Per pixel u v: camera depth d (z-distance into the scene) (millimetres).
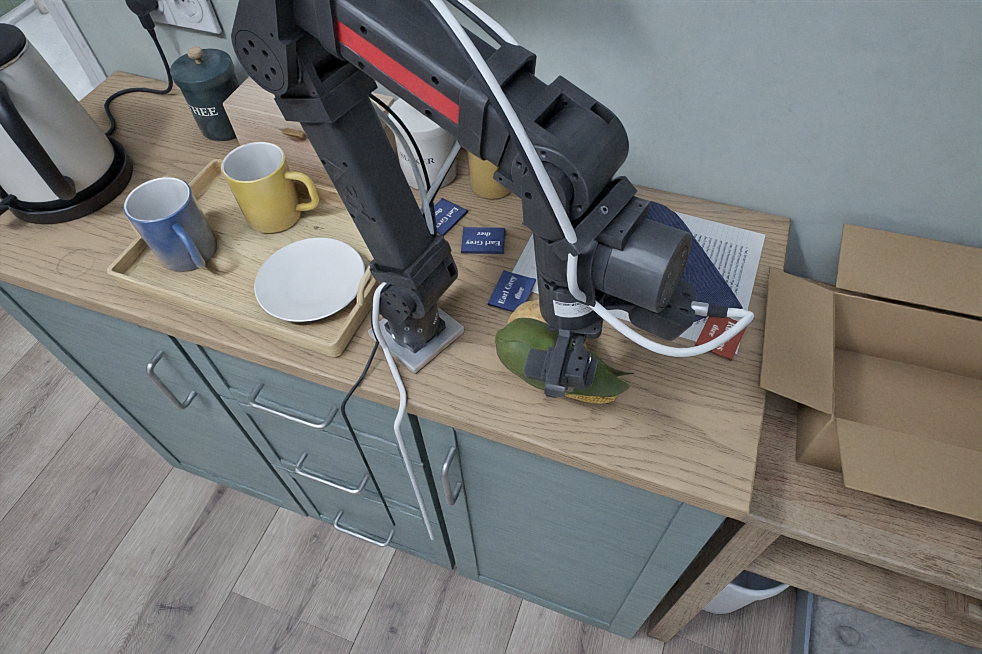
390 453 957
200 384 1009
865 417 812
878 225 852
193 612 1459
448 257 673
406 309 666
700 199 913
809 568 941
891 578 930
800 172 831
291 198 865
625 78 814
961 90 688
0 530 1582
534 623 1426
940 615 900
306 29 461
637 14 746
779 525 741
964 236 820
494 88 347
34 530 1580
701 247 853
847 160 796
